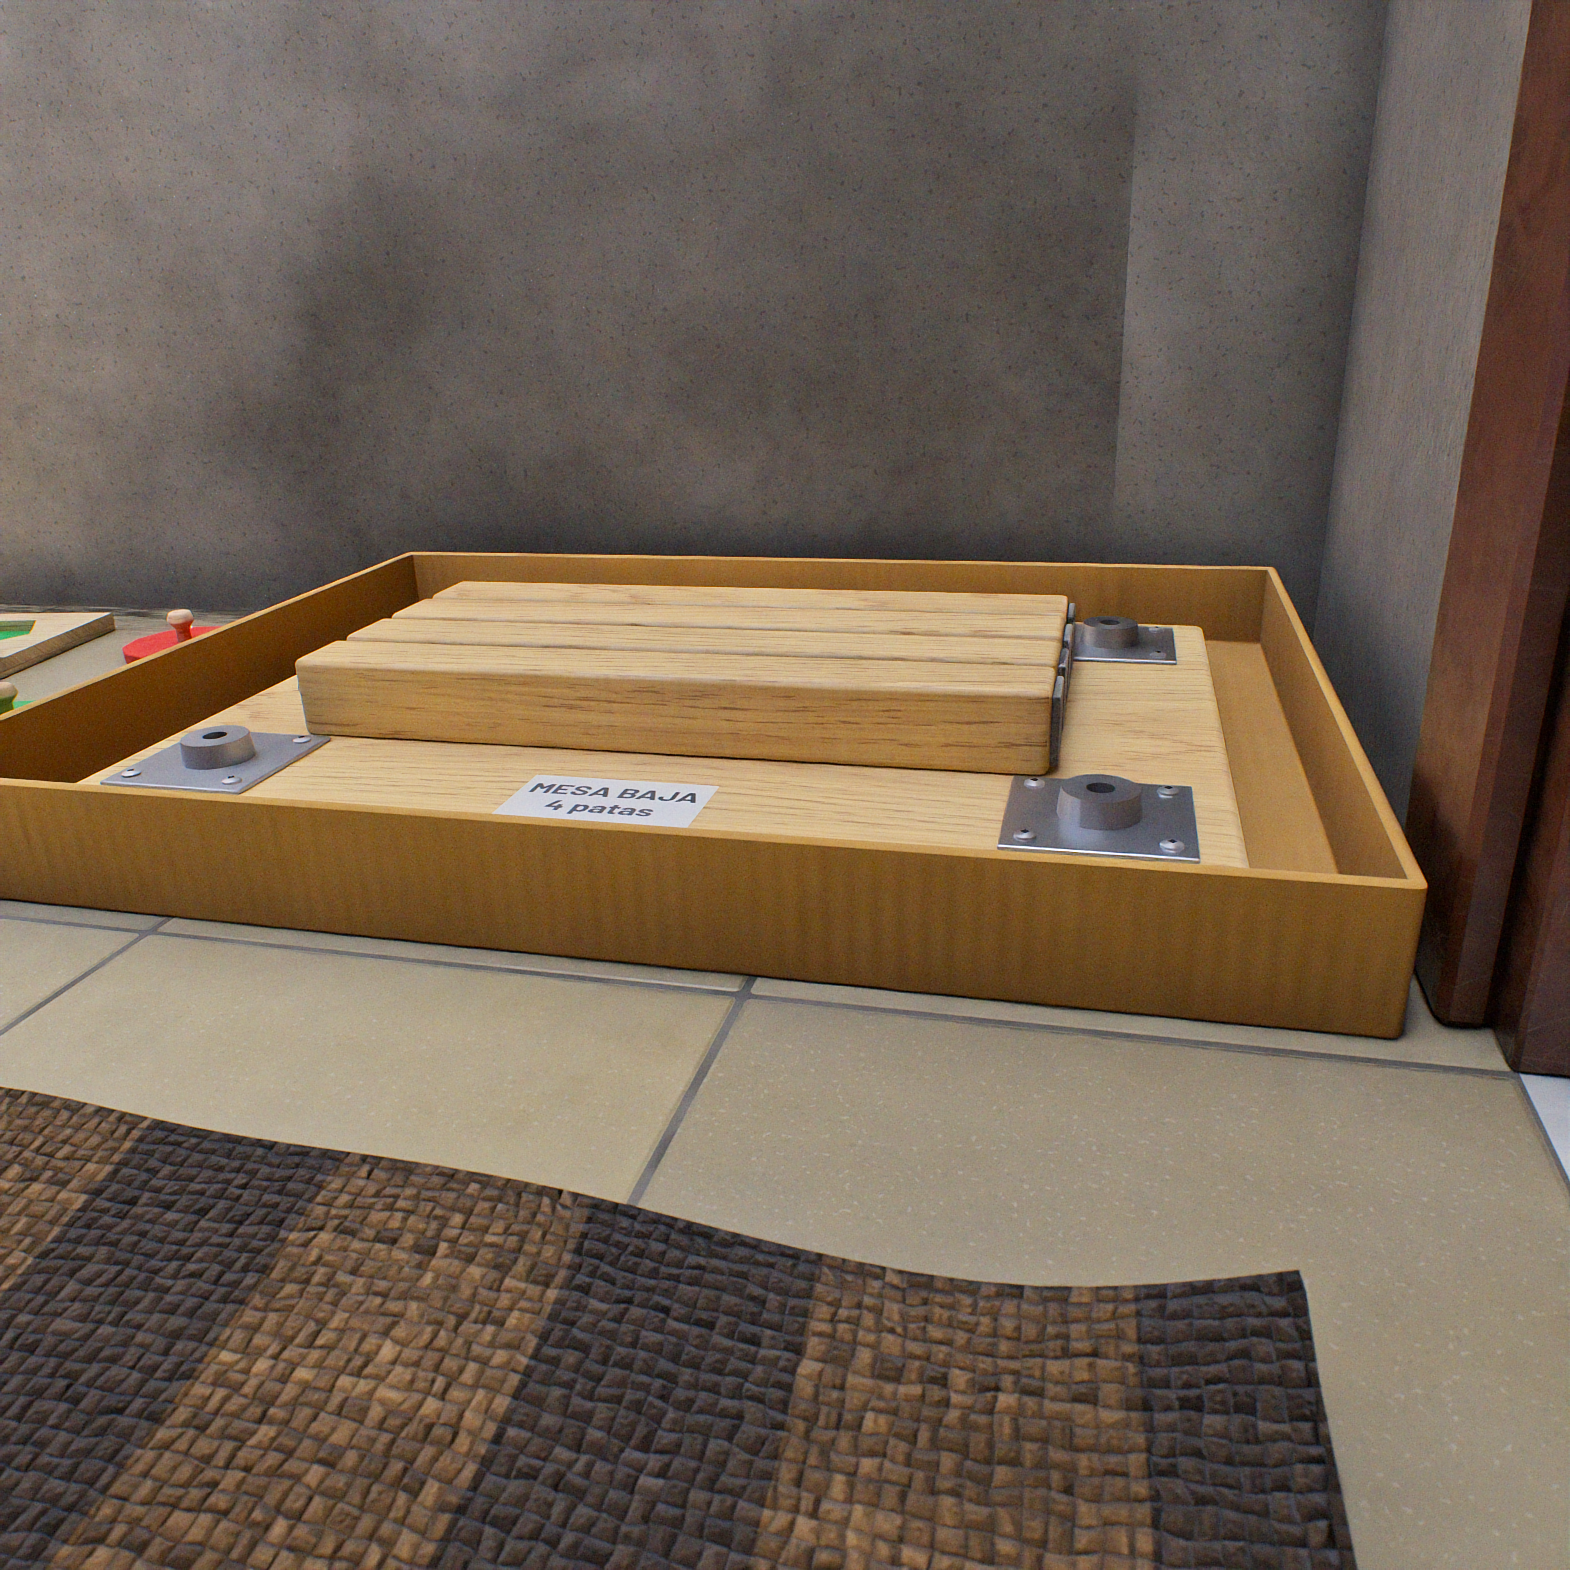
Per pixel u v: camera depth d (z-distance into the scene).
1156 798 0.418
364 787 0.458
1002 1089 0.313
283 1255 0.255
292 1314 0.240
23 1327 0.239
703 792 0.441
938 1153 0.291
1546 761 0.300
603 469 0.731
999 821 0.410
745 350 0.687
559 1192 0.270
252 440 0.781
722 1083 0.320
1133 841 0.387
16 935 0.408
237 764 0.479
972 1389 0.218
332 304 0.735
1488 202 0.384
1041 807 0.414
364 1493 0.205
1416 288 0.475
